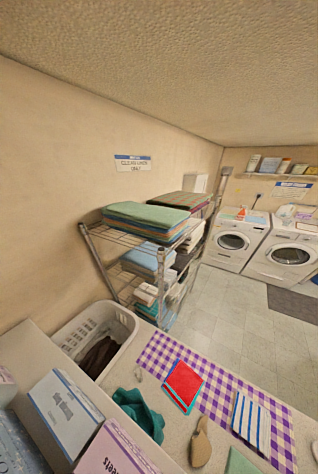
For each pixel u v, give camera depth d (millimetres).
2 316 525
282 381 1265
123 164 714
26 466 277
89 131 529
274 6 209
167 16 226
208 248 2421
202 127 949
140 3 208
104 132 576
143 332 930
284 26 239
